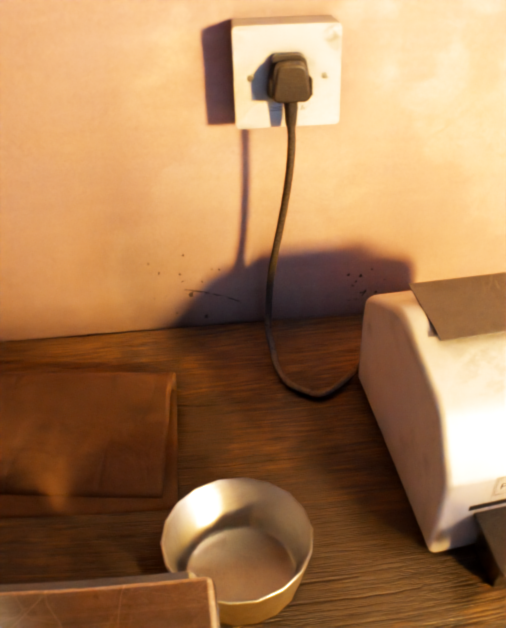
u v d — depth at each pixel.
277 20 0.509
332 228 0.654
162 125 0.571
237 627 0.438
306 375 0.641
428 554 0.481
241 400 0.616
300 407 0.608
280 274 0.681
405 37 0.544
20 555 0.483
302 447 0.570
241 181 0.613
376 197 0.638
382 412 0.558
